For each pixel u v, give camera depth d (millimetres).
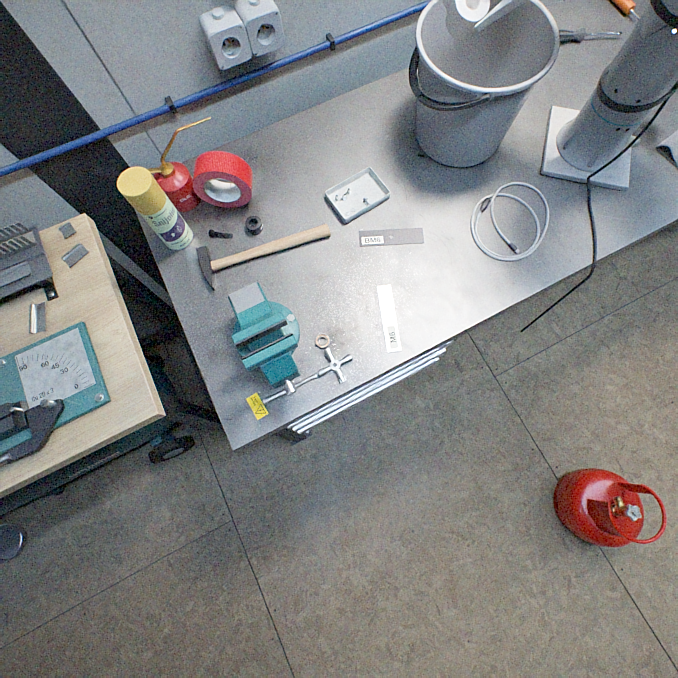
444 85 781
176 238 890
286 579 1523
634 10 1130
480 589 1508
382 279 907
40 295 936
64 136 861
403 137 1017
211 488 1617
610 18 1124
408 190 972
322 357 857
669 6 657
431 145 953
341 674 1437
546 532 1561
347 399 1024
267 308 784
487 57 941
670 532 1558
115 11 724
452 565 1531
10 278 893
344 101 1051
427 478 1621
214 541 1562
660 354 1756
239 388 840
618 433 1663
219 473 1633
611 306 1821
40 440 816
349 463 1640
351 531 1568
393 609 1492
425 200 964
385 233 937
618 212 951
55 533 1576
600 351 1762
